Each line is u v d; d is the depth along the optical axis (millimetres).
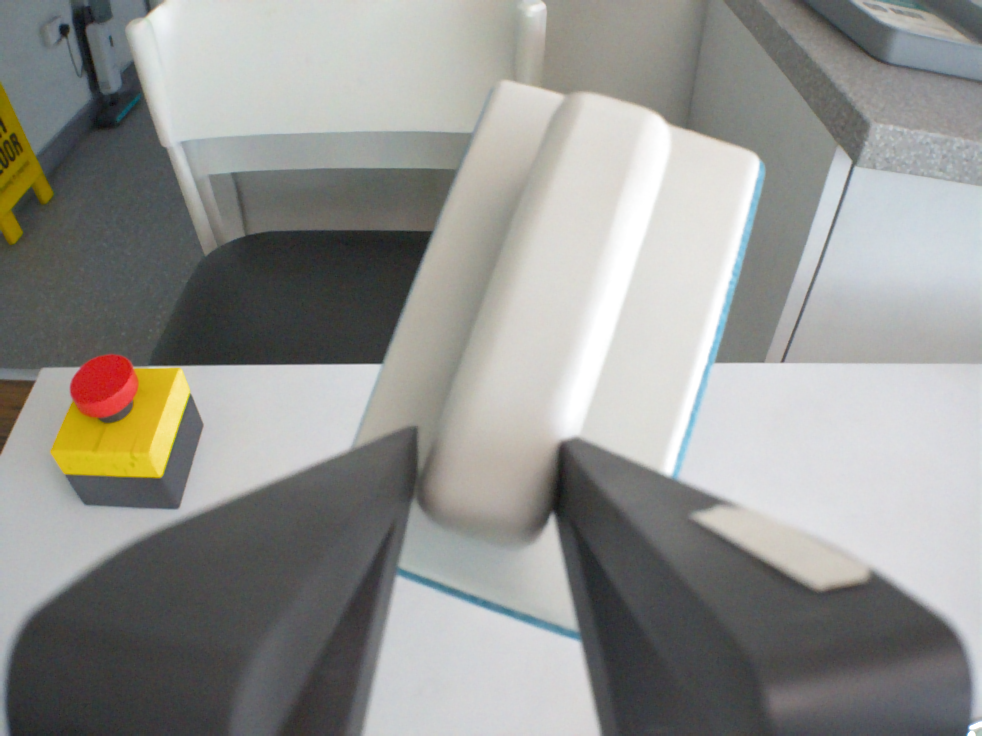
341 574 72
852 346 681
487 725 326
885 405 477
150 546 62
